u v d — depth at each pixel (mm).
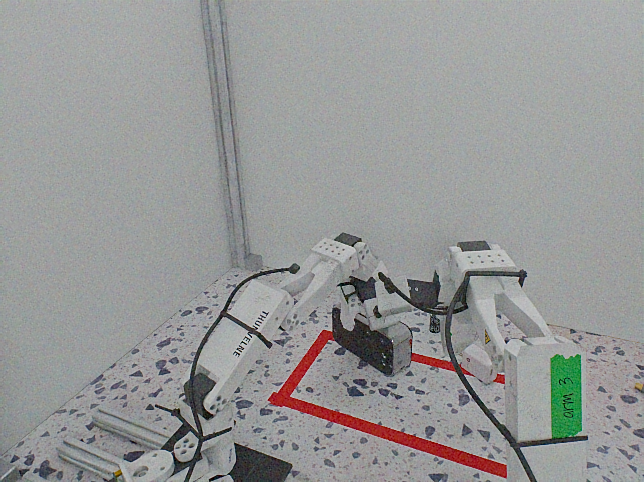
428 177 835
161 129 807
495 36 709
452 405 692
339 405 698
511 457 383
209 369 513
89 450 615
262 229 1028
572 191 751
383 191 880
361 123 845
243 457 592
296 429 662
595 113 696
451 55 743
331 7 787
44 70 608
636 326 794
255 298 544
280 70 867
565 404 368
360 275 647
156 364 788
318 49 823
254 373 763
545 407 368
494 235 829
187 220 904
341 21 789
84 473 609
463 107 766
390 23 760
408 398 707
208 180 943
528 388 366
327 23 799
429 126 799
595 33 659
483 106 753
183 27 817
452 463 607
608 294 791
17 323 628
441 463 608
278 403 705
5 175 584
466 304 477
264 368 773
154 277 847
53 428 675
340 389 727
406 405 695
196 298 960
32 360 656
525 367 365
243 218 1023
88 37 657
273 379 750
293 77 862
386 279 502
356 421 671
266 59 869
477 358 727
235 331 529
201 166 917
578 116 707
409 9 741
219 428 507
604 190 732
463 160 799
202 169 921
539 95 716
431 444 633
